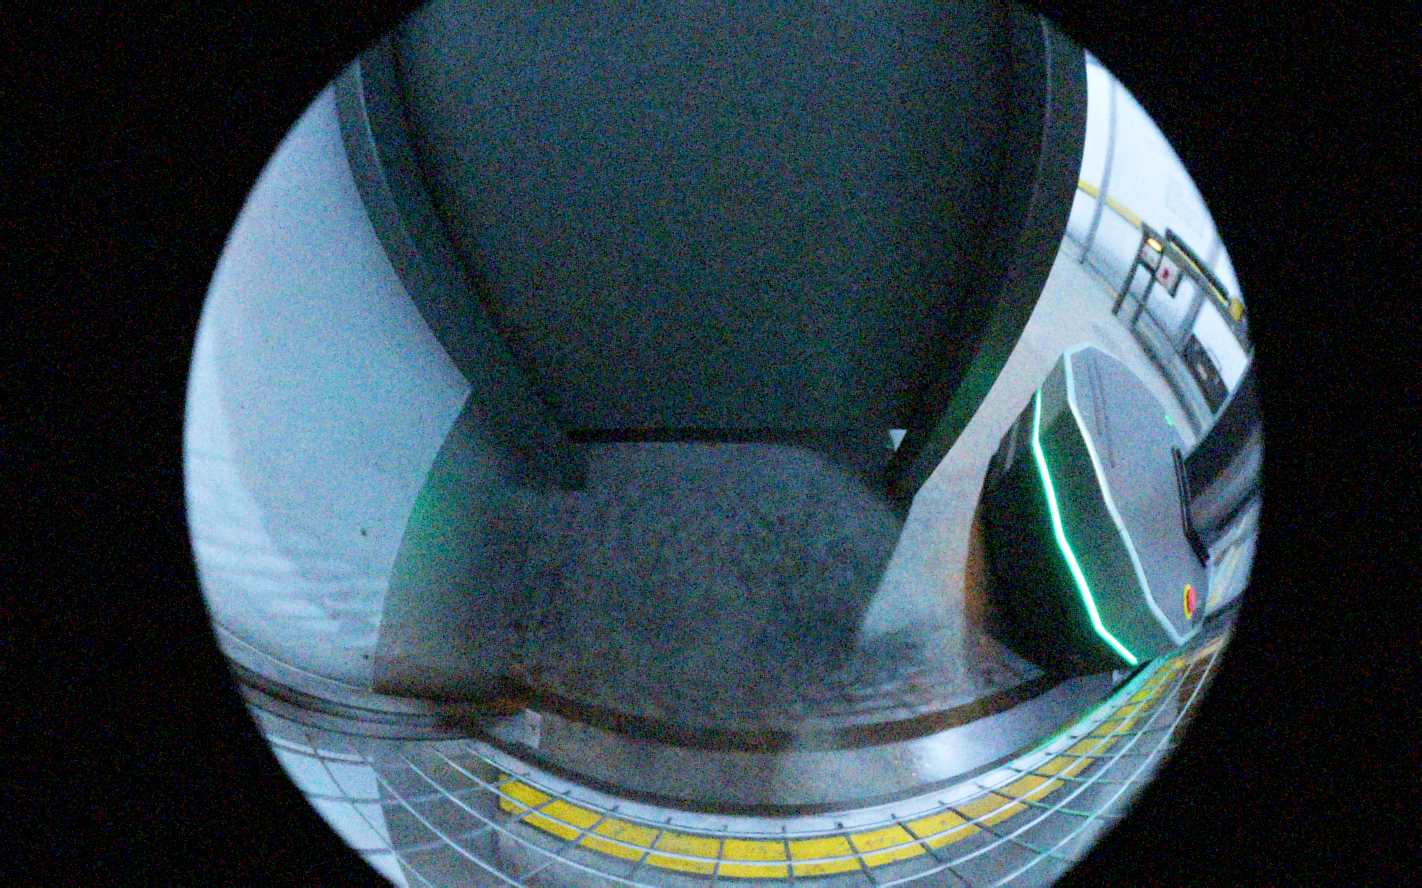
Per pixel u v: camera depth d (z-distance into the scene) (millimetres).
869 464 522
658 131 165
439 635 269
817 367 357
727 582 440
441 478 313
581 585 450
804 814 164
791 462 539
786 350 342
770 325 317
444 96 84
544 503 535
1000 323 212
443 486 316
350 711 81
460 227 208
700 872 187
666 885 167
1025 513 317
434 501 299
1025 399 570
